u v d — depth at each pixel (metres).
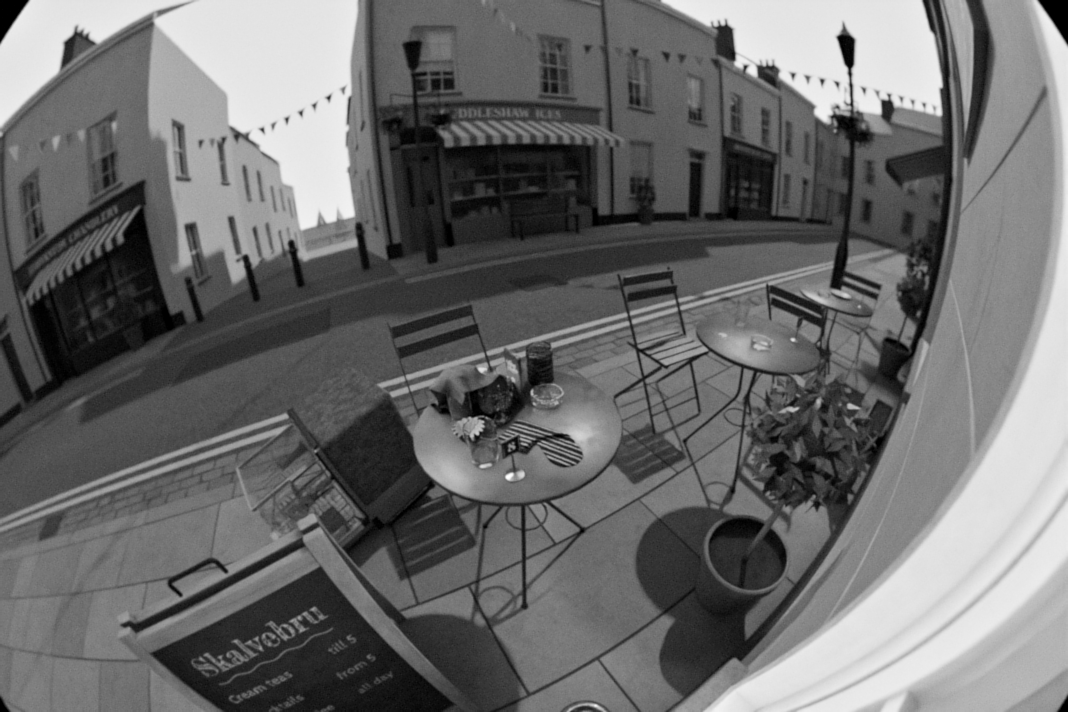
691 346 1.926
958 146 0.787
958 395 0.237
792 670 0.295
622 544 1.380
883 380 2.196
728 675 0.438
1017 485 0.075
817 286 2.127
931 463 0.248
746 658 0.605
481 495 0.783
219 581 0.397
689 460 1.772
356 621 0.547
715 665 0.858
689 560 1.265
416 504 1.622
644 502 1.569
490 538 1.451
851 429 0.565
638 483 1.672
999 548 0.076
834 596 0.335
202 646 0.323
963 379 0.235
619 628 1.055
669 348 1.922
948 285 0.770
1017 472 0.076
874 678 0.143
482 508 1.599
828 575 0.530
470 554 1.379
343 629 0.527
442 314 1.545
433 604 1.170
